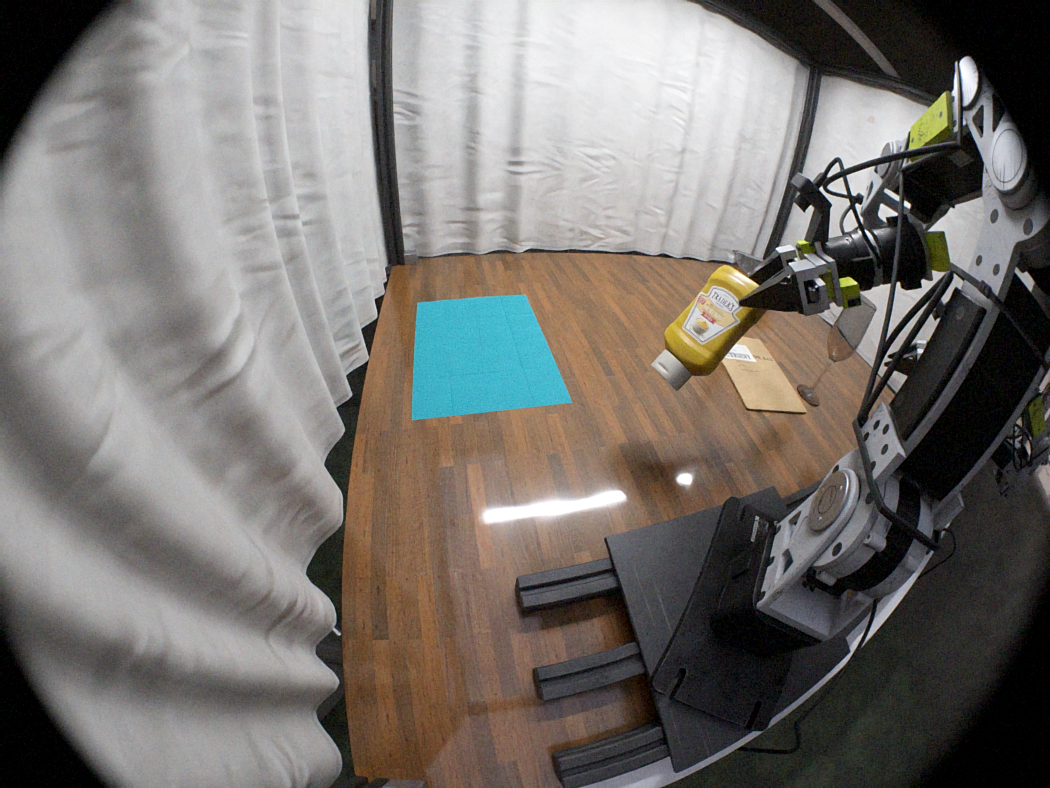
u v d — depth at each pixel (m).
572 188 0.741
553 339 0.560
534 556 0.310
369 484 0.355
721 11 0.373
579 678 0.209
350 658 0.223
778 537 0.198
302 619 0.198
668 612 0.237
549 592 0.258
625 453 0.403
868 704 0.418
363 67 0.378
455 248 0.807
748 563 0.215
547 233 0.820
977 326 0.052
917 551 0.088
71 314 0.052
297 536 0.262
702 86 0.554
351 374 1.277
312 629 0.213
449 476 0.371
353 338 0.462
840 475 0.148
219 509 0.161
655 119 0.626
